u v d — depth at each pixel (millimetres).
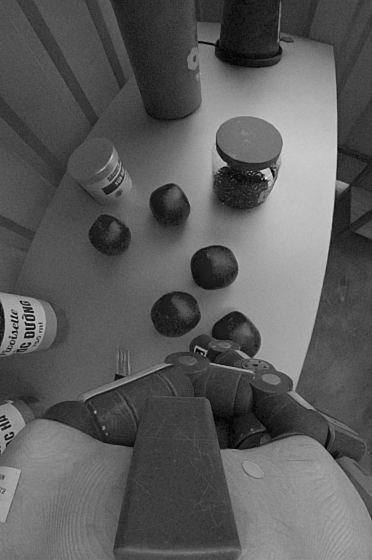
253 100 391
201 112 391
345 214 1155
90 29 352
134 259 339
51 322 275
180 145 376
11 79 253
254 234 333
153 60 260
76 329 324
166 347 310
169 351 309
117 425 64
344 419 943
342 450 694
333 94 389
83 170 280
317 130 367
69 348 319
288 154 358
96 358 313
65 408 61
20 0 177
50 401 304
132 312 323
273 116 379
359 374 983
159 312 266
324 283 1091
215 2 461
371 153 859
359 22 379
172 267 332
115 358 312
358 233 949
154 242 341
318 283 312
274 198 343
